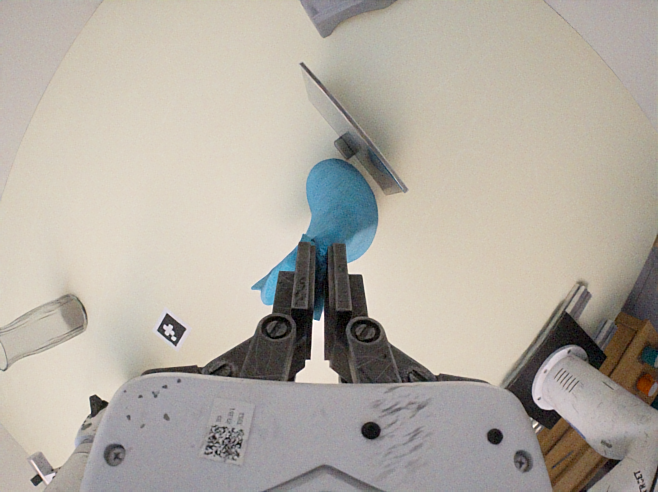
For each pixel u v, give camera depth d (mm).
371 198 273
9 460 490
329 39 418
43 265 478
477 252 453
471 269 456
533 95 417
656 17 219
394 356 95
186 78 430
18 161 452
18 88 364
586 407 315
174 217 458
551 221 442
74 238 468
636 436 217
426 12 406
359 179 292
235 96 433
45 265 478
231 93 433
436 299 463
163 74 429
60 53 409
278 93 431
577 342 430
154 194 455
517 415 58
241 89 432
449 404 61
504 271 455
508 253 451
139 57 425
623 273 448
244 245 461
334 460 50
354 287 121
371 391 63
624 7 259
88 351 496
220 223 458
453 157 436
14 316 498
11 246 476
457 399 62
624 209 433
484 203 443
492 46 409
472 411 59
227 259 464
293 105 433
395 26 412
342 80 427
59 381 512
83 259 473
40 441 550
